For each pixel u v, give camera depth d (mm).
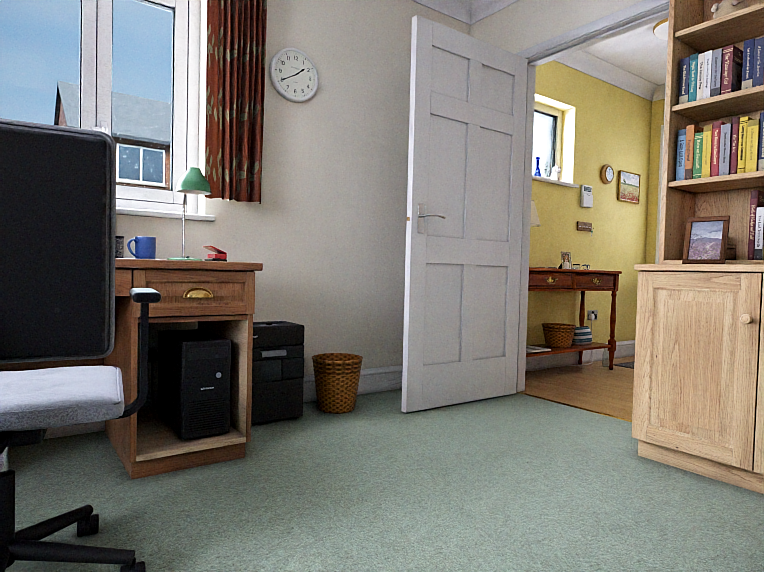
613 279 4025
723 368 1829
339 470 1887
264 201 2678
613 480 1859
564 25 2887
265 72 2653
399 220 3196
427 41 2633
